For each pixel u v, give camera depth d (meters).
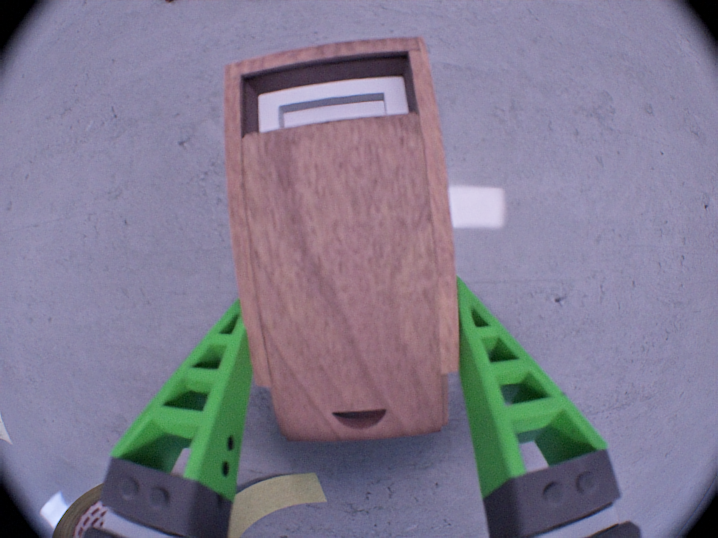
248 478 0.121
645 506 0.124
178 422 0.055
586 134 0.100
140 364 0.116
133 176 0.107
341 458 0.118
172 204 0.108
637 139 0.099
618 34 0.092
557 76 0.097
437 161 0.075
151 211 0.108
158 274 0.111
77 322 0.115
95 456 0.127
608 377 0.111
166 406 0.060
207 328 0.113
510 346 0.071
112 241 0.110
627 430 0.115
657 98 0.095
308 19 0.098
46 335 0.118
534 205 0.104
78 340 0.117
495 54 0.098
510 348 0.071
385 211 0.076
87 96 0.102
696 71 0.089
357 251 0.078
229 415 0.064
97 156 0.106
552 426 0.058
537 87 0.099
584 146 0.101
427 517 0.122
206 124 0.104
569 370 0.111
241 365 0.075
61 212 0.109
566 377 0.111
